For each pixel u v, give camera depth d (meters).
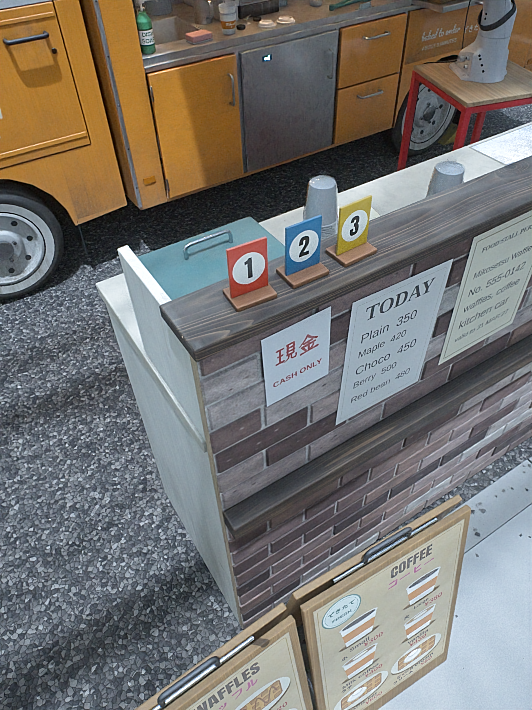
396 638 1.198
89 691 1.420
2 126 2.039
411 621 1.193
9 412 2.076
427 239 0.800
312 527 1.283
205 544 1.417
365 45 2.614
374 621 1.098
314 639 1.009
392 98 2.909
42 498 1.817
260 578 1.302
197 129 2.406
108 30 1.995
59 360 2.267
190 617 1.538
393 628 1.163
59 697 1.413
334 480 1.081
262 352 0.764
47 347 2.322
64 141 2.190
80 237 2.528
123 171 2.498
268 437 0.919
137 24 2.095
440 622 1.282
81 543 1.701
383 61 2.729
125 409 2.072
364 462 1.109
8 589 1.607
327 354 0.859
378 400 1.059
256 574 1.274
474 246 0.902
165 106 2.265
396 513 1.583
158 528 1.729
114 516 1.763
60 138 2.175
